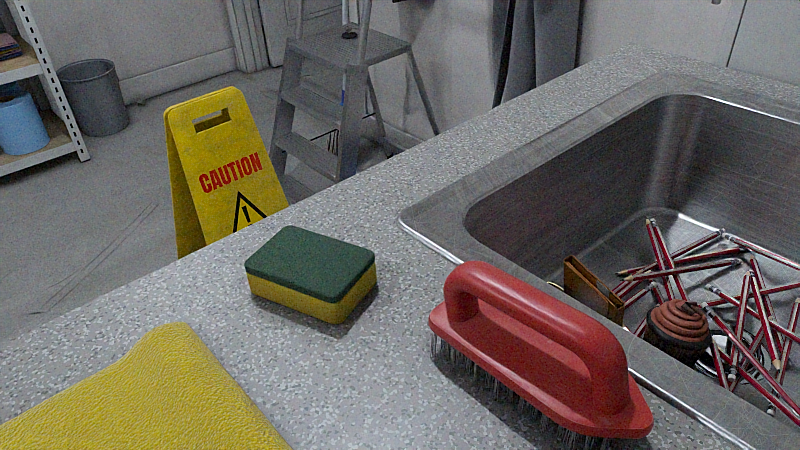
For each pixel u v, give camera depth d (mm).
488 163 686
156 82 3059
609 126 744
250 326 503
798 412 595
